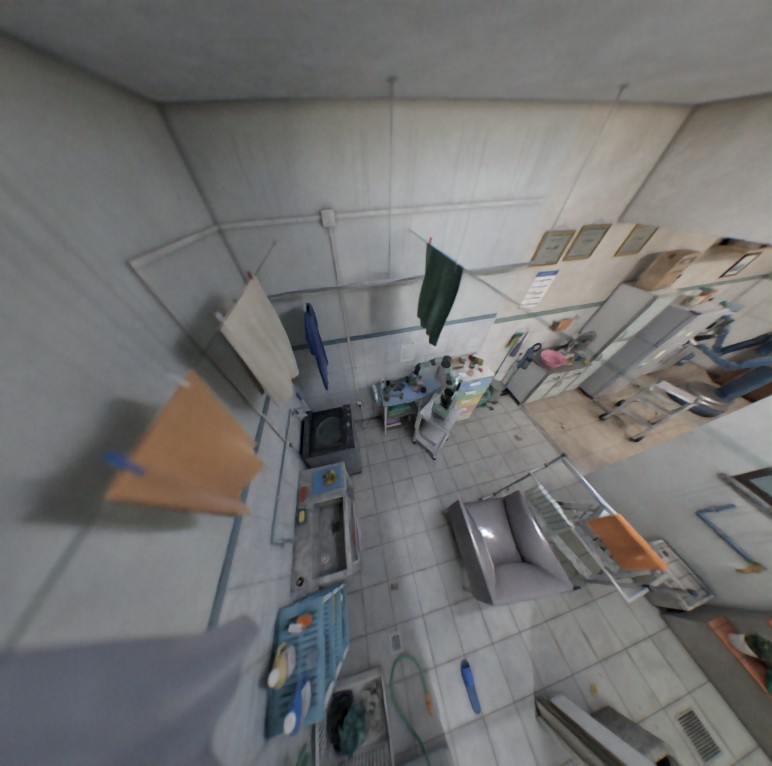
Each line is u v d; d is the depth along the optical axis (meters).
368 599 1.840
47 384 0.435
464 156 1.248
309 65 0.685
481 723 1.376
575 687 1.457
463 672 1.511
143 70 0.632
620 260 2.126
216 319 1.074
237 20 0.472
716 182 1.288
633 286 2.281
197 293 0.961
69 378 0.473
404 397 2.474
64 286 0.489
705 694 1.390
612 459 2.634
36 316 0.434
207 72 0.678
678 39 0.616
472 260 1.751
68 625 0.401
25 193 0.442
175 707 0.303
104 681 0.233
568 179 1.469
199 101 0.899
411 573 1.954
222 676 0.398
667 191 1.494
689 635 1.512
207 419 0.490
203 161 1.026
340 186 1.219
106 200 0.616
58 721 0.195
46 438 0.420
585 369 2.858
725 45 0.646
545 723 1.309
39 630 0.364
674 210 1.477
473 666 1.552
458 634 1.672
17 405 0.389
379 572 1.968
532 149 1.296
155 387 0.684
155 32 0.484
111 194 0.634
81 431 0.479
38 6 0.381
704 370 3.679
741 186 1.207
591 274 2.174
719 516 1.479
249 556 1.005
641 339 2.636
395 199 1.326
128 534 0.536
